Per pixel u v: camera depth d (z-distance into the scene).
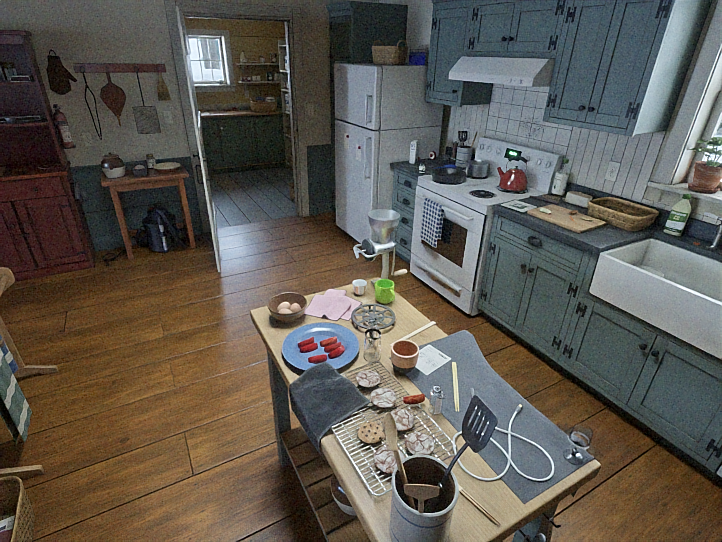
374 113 3.371
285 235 4.441
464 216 2.789
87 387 2.416
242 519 1.754
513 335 2.905
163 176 3.669
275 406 1.794
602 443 2.129
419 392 1.253
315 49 4.222
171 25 3.547
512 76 2.529
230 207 5.192
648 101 2.082
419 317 1.607
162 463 1.983
